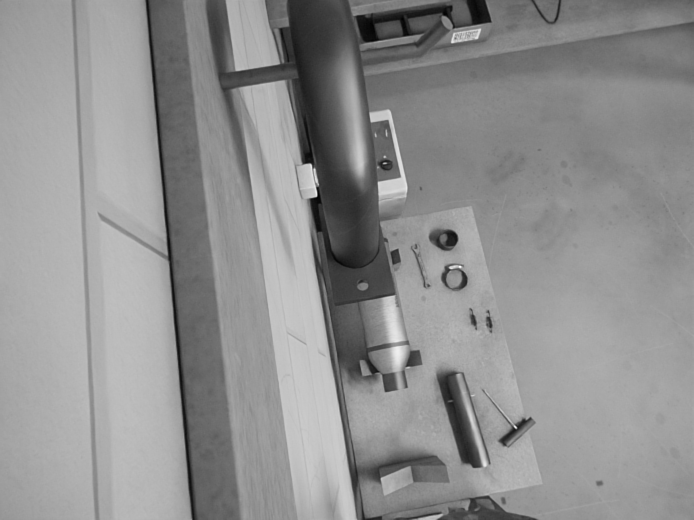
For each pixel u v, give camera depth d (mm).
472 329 1330
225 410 191
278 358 449
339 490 850
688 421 1833
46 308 118
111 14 193
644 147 2110
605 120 2144
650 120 2142
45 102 134
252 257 294
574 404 1853
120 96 187
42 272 119
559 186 2070
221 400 192
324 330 1258
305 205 1427
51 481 108
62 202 133
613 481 1785
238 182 292
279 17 1229
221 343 198
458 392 1242
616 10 1753
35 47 134
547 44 1731
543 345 1908
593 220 2032
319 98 258
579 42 2243
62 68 146
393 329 1179
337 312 1346
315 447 612
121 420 144
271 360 296
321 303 1345
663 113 2149
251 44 710
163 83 227
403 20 1728
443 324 1335
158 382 175
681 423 1832
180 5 238
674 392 1860
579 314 1936
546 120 2147
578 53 2228
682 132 2126
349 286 360
